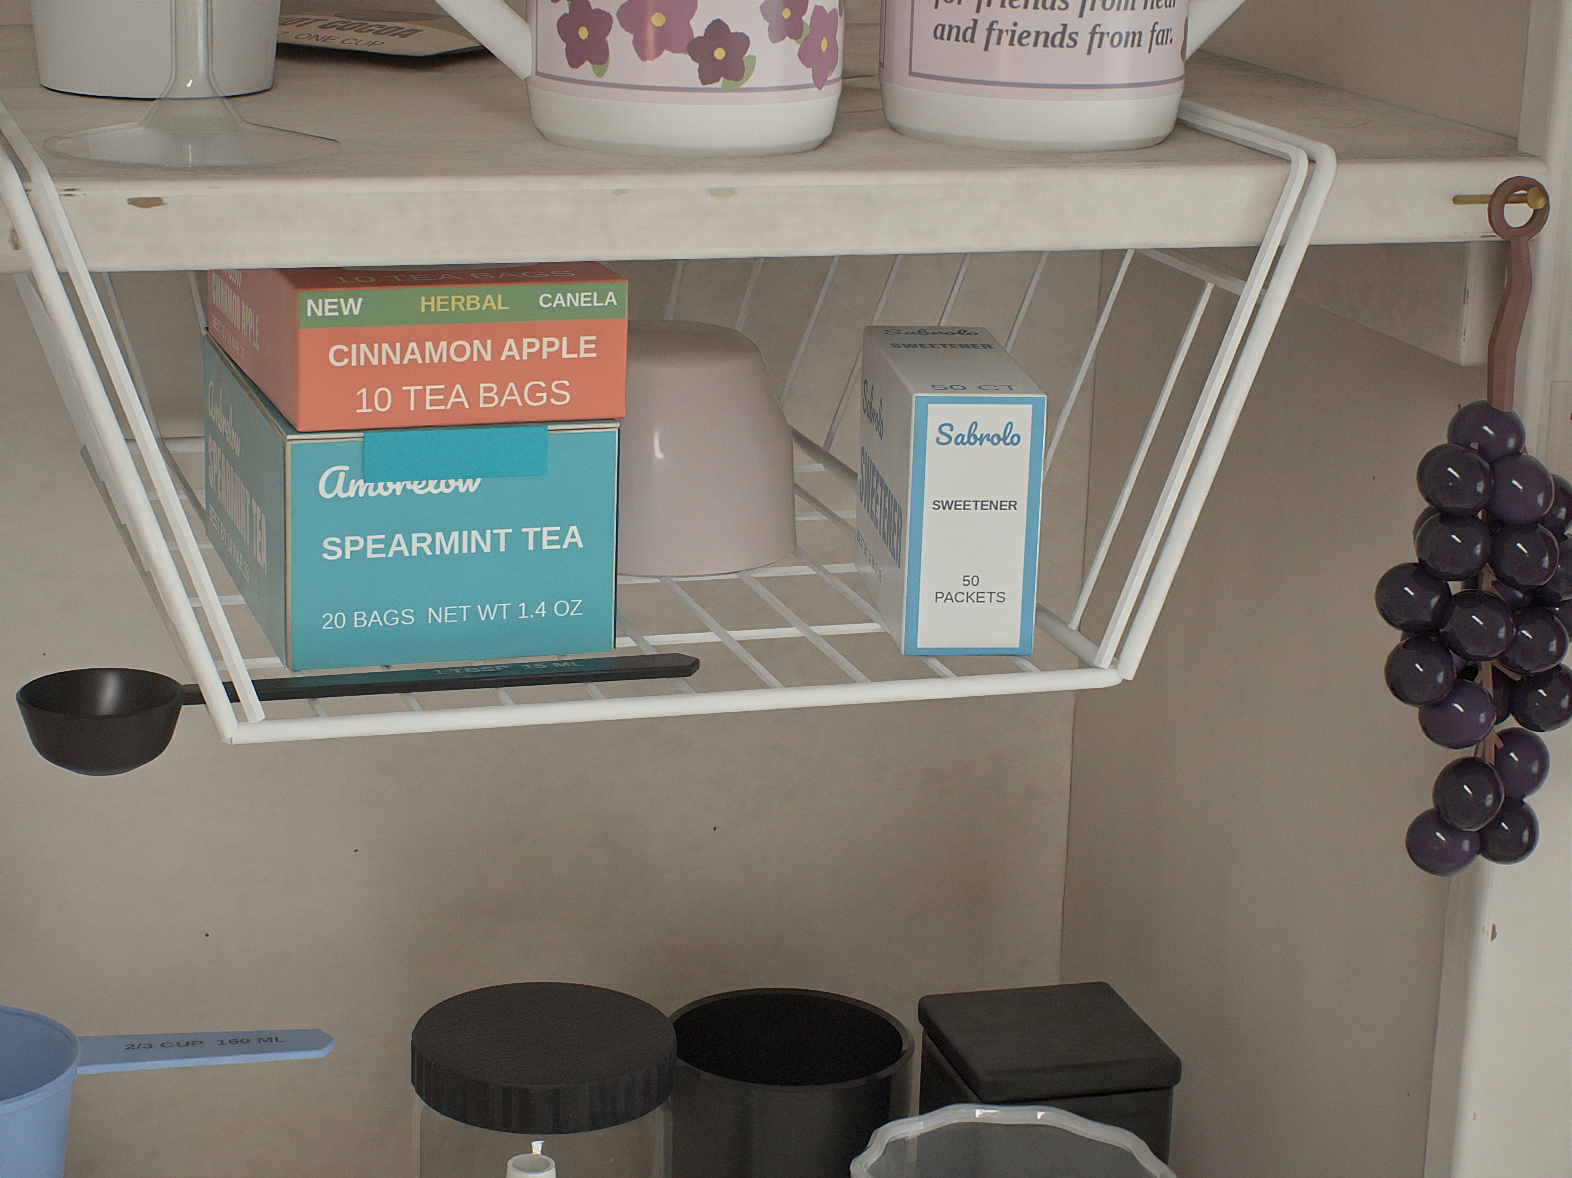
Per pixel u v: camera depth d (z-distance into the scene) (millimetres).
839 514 967
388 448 782
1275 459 1006
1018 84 799
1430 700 805
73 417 1006
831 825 1150
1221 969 1061
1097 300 1129
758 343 1096
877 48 1013
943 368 831
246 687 749
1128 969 1132
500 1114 978
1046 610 864
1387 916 953
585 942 1134
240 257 729
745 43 770
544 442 793
